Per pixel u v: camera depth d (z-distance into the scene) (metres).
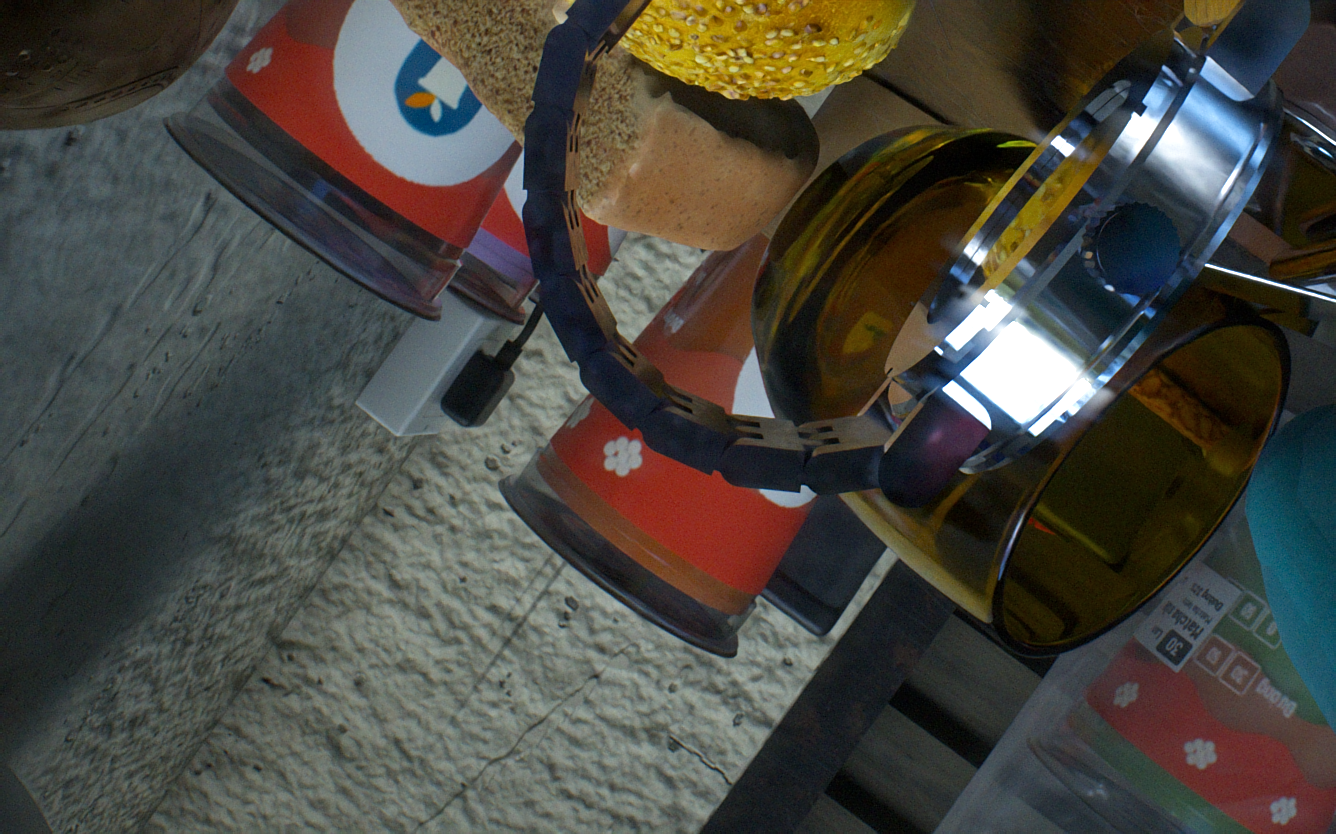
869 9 0.269
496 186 0.571
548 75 0.144
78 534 0.849
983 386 0.141
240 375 0.918
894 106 0.501
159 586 0.998
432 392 1.121
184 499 0.952
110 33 0.177
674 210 0.370
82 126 0.634
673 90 0.361
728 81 0.275
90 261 0.700
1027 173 0.168
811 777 1.304
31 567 0.821
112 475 0.845
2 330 0.667
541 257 0.143
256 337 0.907
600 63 0.372
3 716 0.898
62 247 0.673
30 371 0.707
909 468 0.142
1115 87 0.160
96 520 0.859
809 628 0.901
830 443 0.151
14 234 0.635
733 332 0.641
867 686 1.313
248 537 1.090
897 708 1.336
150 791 1.234
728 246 0.387
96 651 0.967
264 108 0.537
